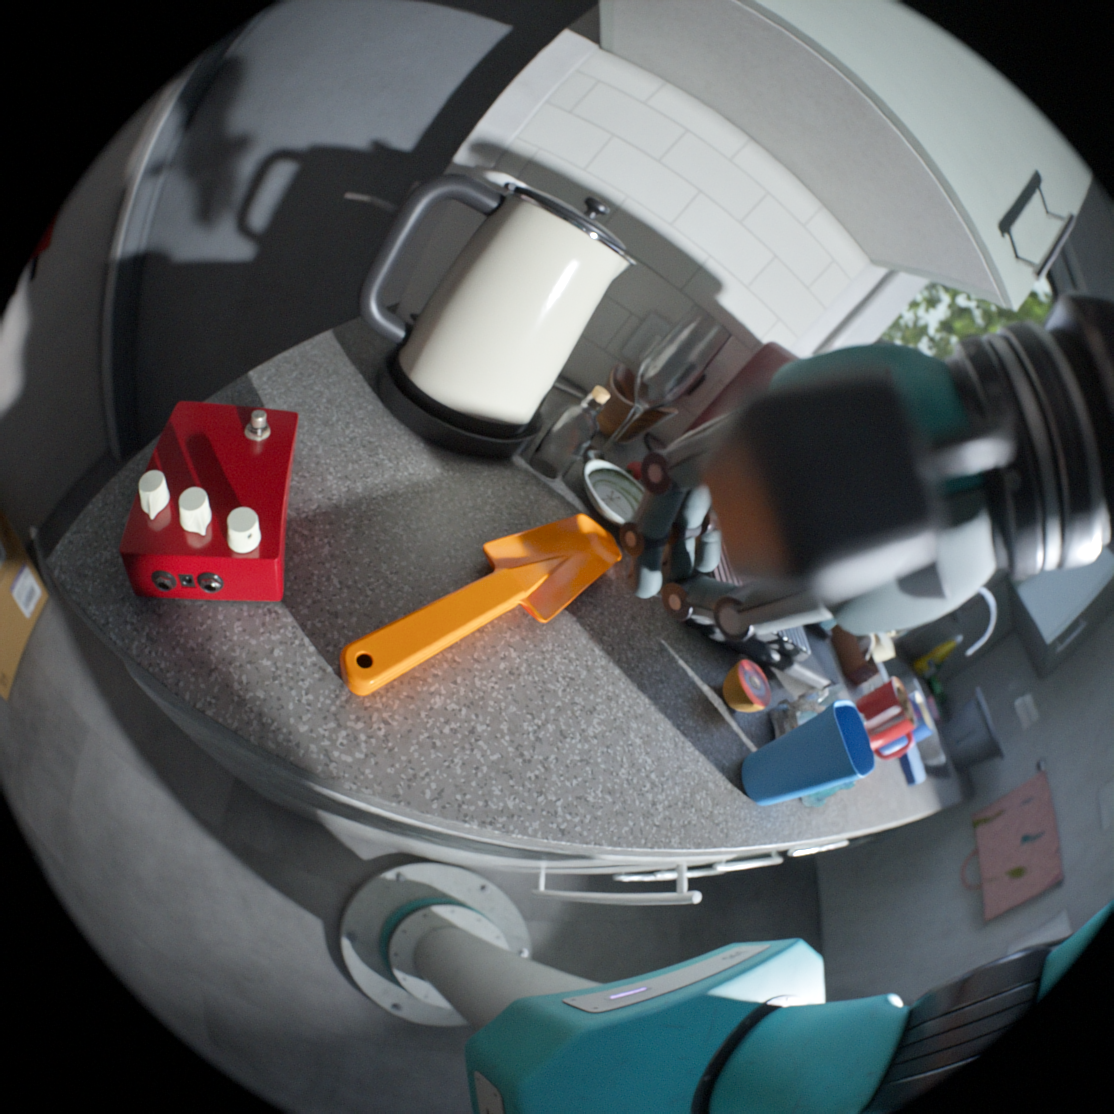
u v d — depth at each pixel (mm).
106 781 272
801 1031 87
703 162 354
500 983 296
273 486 162
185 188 244
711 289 494
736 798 265
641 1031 106
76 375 302
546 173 381
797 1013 110
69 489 431
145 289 390
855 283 448
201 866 364
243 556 133
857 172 227
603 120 317
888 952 744
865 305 501
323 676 161
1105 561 451
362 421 282
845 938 985
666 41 157
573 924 802
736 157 339
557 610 266
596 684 264
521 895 803
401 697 181
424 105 319
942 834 949
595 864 297
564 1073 71
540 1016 118
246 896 398
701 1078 76
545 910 801
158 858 281
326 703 154
